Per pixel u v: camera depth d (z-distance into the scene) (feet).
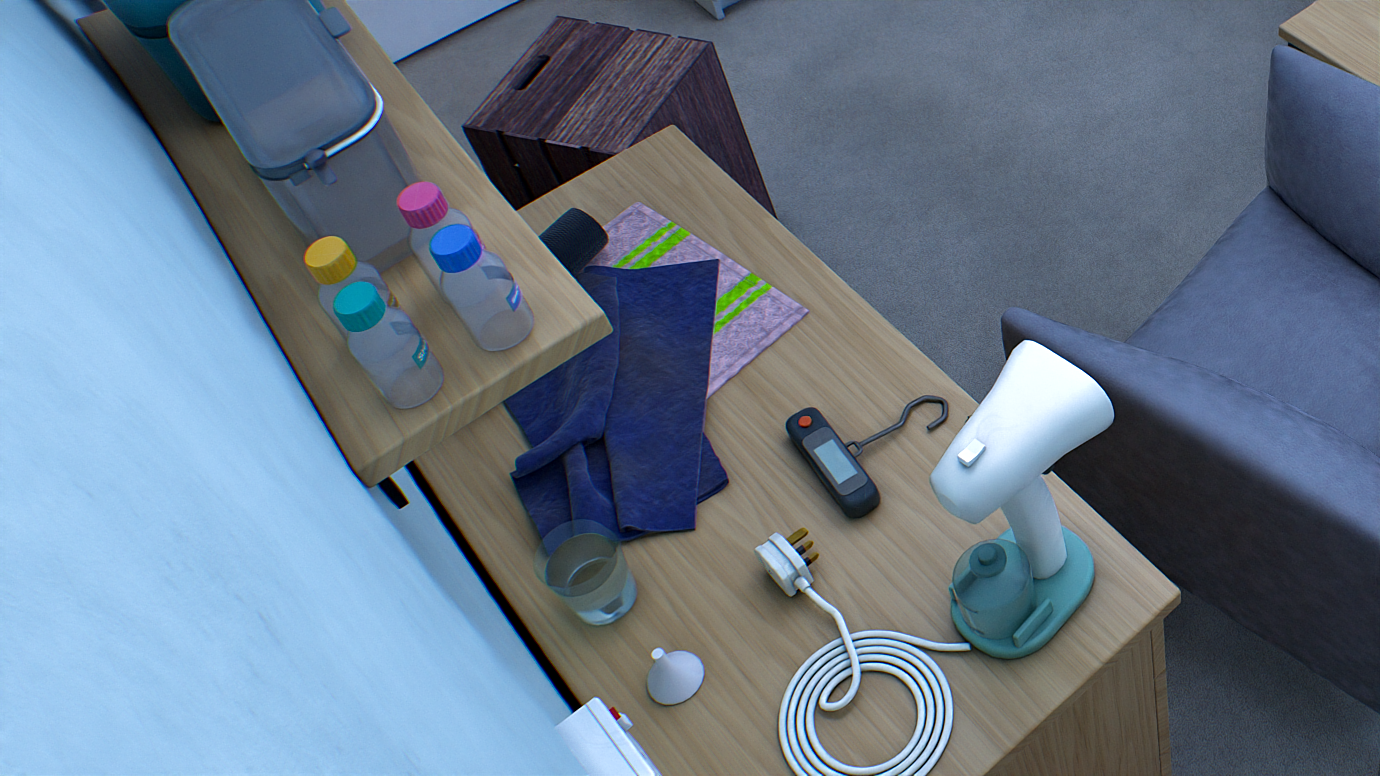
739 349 4.537
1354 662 5.636
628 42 7.690
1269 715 6.864
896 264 8.786
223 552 1.082
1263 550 5.434
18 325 1.020
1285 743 6.772
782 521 4.124
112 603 0.771
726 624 3.895
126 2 2.873
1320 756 6.735
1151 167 9.471
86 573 0.771
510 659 3.078
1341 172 6.580
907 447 4.315
